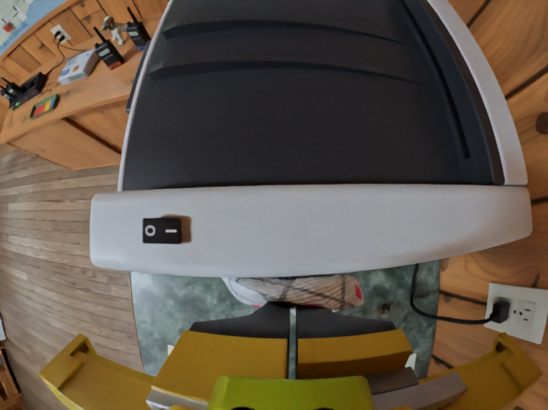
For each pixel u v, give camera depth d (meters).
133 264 0.106
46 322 1.092
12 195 1.248
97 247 0.106
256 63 0.158
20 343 1.004
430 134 0.159
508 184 0.121
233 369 0.054
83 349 0.062
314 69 0.165
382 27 0.178
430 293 0.328
